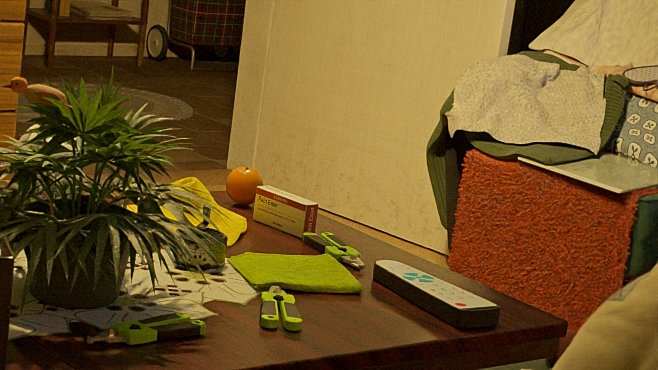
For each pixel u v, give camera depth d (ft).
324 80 14.872
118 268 4.612
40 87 4.928
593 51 13.059
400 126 14.191
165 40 22.791
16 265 5.398
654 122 12.025
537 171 11.689
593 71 12.414
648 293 2.107
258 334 5.001
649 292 2.107
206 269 5.657
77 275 4.629
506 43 13.350
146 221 4.892
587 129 12.060
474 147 12.582
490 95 12.129
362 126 14.544
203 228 5.691
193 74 22.245
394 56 14.186
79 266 4.647
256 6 15.819
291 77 15.205
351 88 14.615
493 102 12.144
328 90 14.842
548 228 11.611
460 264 12.256
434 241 13.983
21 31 12.067
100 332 4.733
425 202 14.030
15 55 12.088
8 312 4.213
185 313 4.995
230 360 4.721
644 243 11.266
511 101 12.154
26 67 21.003
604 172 11.479
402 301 5.579
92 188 4.999
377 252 6.211
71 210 5.256
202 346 4.814
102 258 4.955
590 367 2.060
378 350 5.015
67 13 21.348
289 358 4.810
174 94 20.407
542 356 5.582
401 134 14.188
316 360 4.848
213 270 5.646
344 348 4.974
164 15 23.369
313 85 14.987
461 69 13.613
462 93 12.212
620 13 13.191
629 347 2.048
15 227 4.730
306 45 15.020
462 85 12.226
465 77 12.290
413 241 14.171
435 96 13.856
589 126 12.055
